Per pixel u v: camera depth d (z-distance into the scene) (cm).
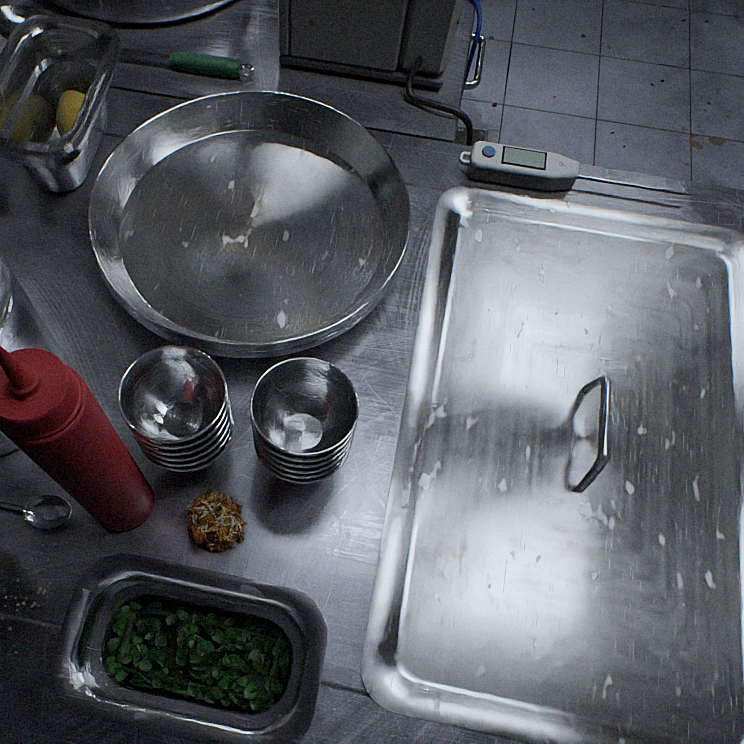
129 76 59.1
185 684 36.3
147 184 51.1
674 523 43.6
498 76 189.1
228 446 45.1
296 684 35.6
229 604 37.2
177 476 44.3
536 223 52.5
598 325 49.1
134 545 42.5
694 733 38.9
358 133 50.6
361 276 48.1
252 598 35.0
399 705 39.0
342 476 44.3
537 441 45.7
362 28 54.6
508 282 50.5
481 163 52.1
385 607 41.1
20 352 27.5
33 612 40.9
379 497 43.8
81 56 52.7
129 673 36.7
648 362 48.0
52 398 26.8
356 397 36.7
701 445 45.6
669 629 41.1
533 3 200.4
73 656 33.8
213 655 37.0
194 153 52.3
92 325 48.5
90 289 49.6
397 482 44.1
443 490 44.3
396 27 53.9
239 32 61.3
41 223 51.8
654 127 182.4
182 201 50.5
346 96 58.4
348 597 41.4
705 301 49.9
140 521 42.3
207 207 50.3
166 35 61.1
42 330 41.9
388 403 46.3
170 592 37.4
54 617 40.8
